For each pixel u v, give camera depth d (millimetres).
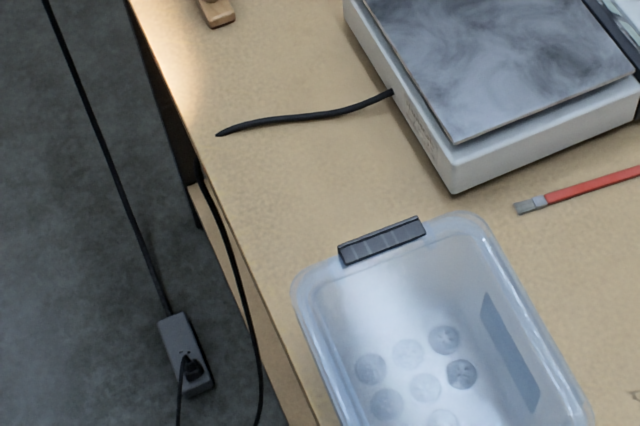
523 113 948
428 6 1027
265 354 1708
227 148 1043
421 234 840
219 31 1134
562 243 969
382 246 834
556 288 942
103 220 2054
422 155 1031
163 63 1110
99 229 2042
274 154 1037
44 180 2113
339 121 1058
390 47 1027
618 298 935
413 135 1045
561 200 994
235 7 1153
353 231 983
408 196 1004
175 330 1873
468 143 957
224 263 1808
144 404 1832
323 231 984
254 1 1158
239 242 980
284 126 1057
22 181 2113
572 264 956
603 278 947
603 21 1022
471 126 941
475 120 945
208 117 1066
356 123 1056
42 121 2200
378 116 1060
